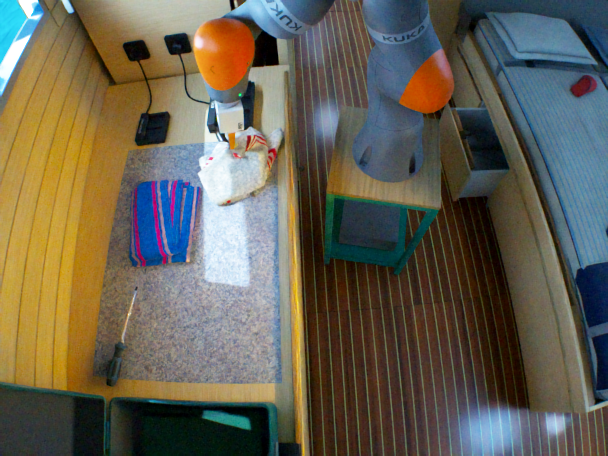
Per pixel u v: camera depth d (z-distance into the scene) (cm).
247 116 114.1
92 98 116.6
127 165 109.3
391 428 141.6
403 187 114.2
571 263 120.3
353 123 126.7
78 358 82.2
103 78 124.8
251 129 111.2
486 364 151.3
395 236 156.2
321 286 172.9
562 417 135.1
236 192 99.9
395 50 70.9
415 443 137.7
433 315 163.8
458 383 148.4
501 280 169.3
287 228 95.8
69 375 80.0
